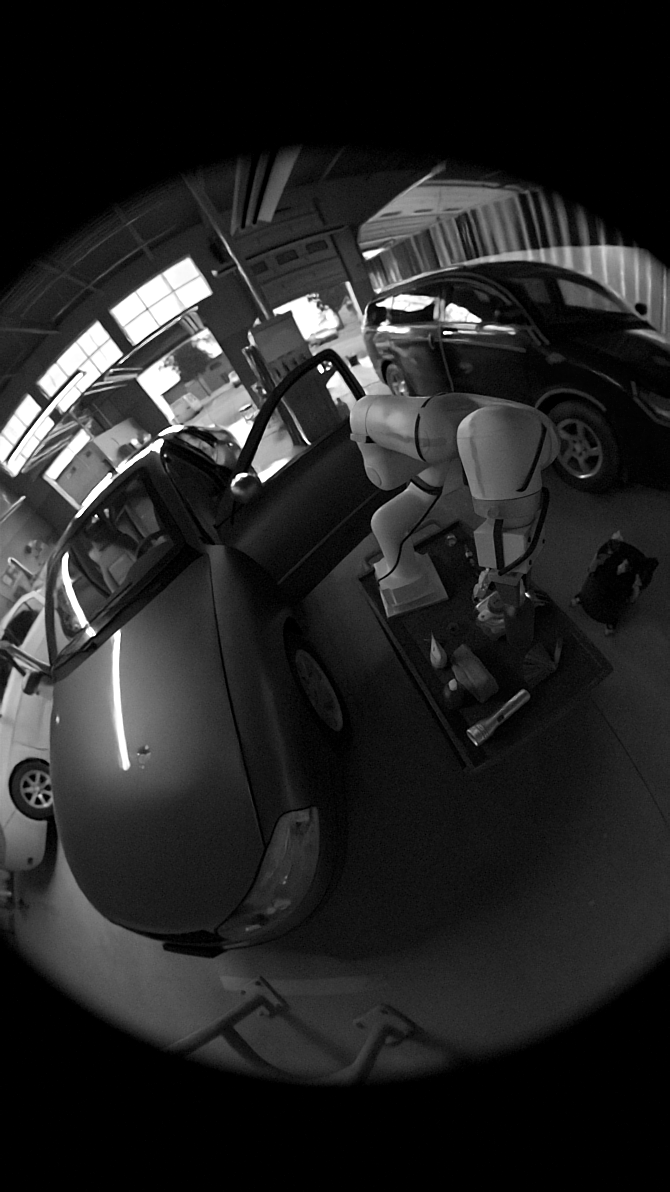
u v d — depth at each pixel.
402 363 2.640
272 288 4.587
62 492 6.332
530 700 0.552
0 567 4.487
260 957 0.862
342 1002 0.627
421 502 0.602
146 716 0.837
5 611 4.290
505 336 1.285
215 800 0.671
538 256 2.786
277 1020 0.581
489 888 0.814
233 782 0.688
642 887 0.490
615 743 0.905
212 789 0.686
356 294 5.271
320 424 3.558
